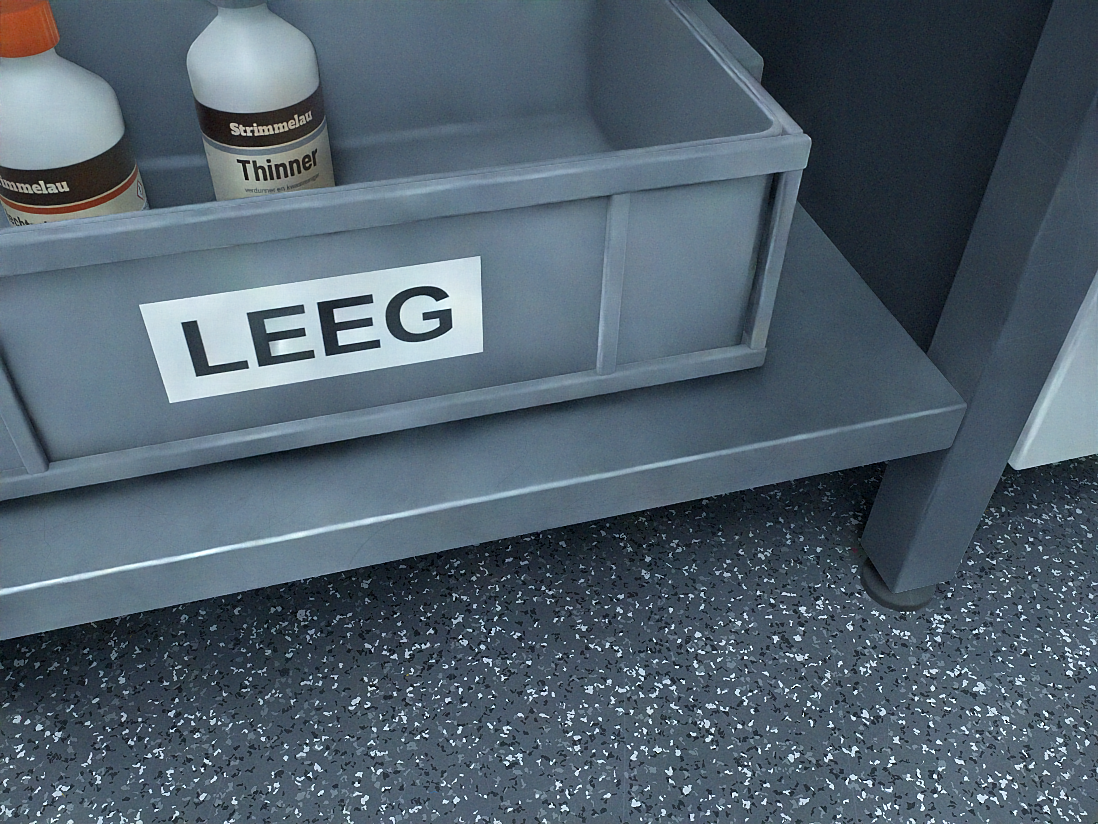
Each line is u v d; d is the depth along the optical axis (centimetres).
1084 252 43.7
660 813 51.5
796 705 56.0
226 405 42.7
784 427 47.5
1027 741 54.7
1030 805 52.2
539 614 60.1
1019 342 46.7
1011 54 47.8
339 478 44.6
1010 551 64.2
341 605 60.3
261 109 47.5
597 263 42.9
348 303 40.8
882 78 58.2
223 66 46.5
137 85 57.2
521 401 46.1
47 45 42.3
